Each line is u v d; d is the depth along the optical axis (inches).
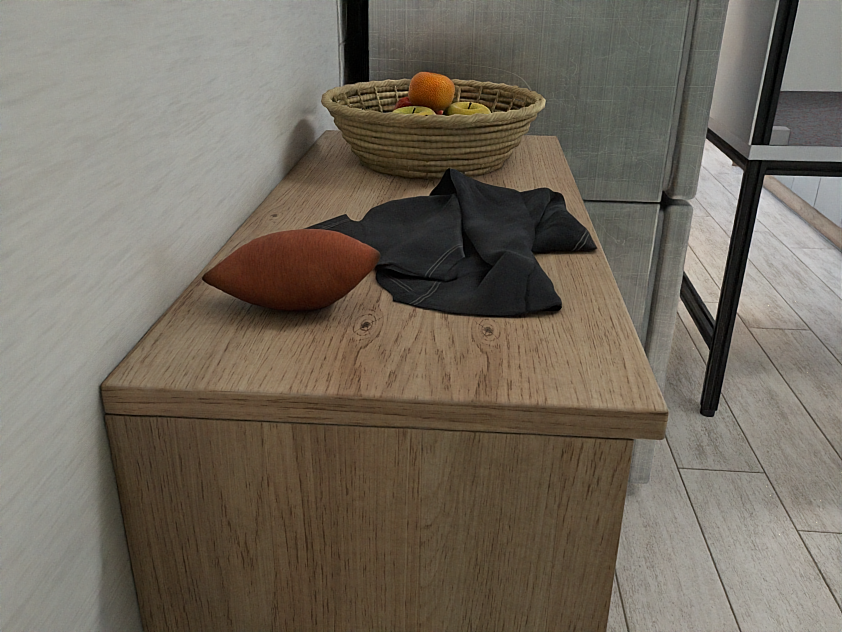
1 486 16.76
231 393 20.63
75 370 19.67
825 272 121.08
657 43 53.77
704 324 83.51
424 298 25.96
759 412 83.87
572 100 55.73
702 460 75.77
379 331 23.88
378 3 53.95
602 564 22.13
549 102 55.90
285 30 39.61
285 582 23.26
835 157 70.34
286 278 23.57
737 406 84.93
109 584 22.12
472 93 46.70
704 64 54.13
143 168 23.22
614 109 55.79
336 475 21.49
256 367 21.74
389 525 22.09
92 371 20.56
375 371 21.60
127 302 22.48
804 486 72.34
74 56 19.07
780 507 69.55
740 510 69.08
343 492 21.72
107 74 20.78
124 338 22.38
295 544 22.62
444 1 53.60
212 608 23.90
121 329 22.16
